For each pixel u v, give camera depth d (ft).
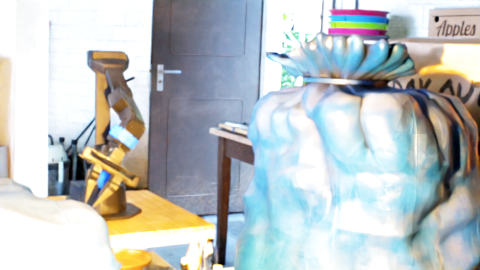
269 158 4.601
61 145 16.110
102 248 3.479
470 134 4.189
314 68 4.573
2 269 3.135
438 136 3.933
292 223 4.326
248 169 17.068
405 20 12.114
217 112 16.502
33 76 11.526
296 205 4.314
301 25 25.168
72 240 3.386
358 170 3.931
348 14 11.095
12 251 3.216
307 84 4.745
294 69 4.675
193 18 15.941
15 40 11.093
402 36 12.193
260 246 4.510
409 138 3.810
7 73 11.222
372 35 11.028
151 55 15.656
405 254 3.919
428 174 3.899
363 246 3.982
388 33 12.530
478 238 4.052
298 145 4.284
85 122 20.318
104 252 3.475
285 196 4.344
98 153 5.176
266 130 4.610
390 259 3.940
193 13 15.926
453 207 4.025
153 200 6.924
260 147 4.731
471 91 4.873
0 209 3.421
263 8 16.864
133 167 19.622
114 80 5.770
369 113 3.800
